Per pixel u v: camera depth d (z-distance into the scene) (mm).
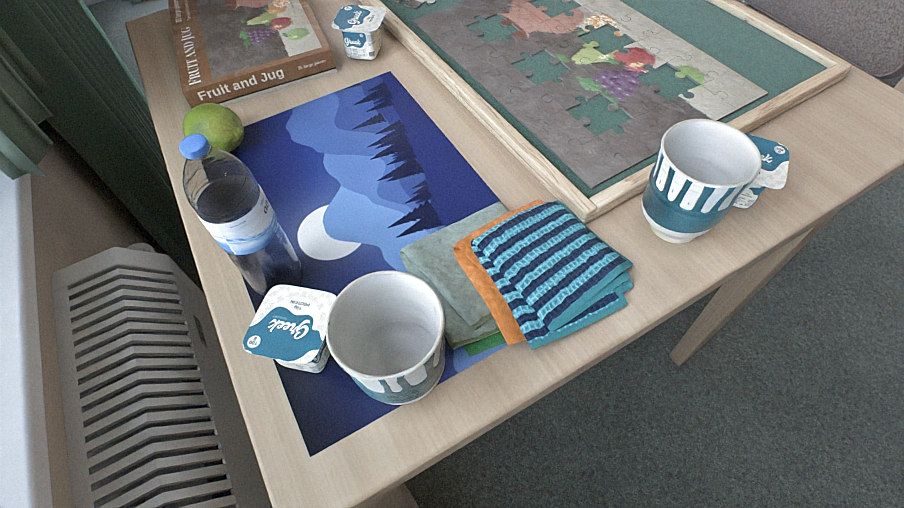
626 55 621
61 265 665
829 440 1034
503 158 541
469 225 471
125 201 935
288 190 528
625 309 428
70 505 462
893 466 997
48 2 799
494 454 1055
